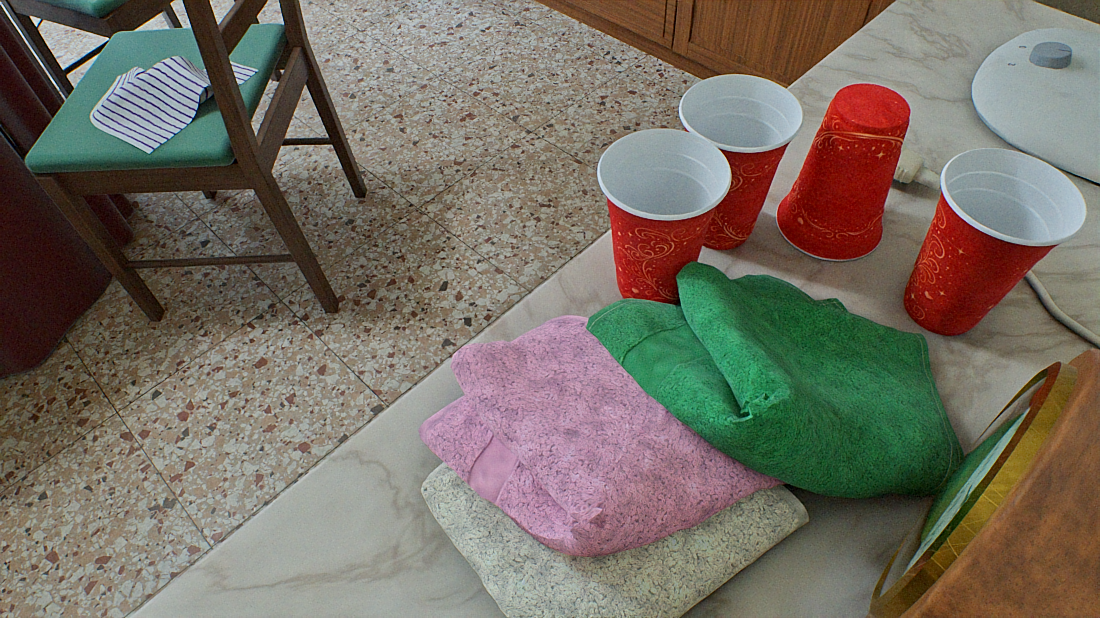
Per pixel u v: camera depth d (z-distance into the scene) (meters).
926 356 0.449
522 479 0.374
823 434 0.364
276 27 1.429
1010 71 0.602
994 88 0.594
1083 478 0.219
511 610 0.341
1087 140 0.545
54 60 1.866
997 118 0.584
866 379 0.418
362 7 2.380
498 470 0.379
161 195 1.828
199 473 1.329
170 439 1.377
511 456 0.382
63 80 1.906
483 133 1.925
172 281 1.638
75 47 2.318
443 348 1.486
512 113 1.975
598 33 2.212
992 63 0.619
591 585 0.350
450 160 1.861
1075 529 0.215
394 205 1.763
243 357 1.493
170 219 1.770
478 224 1.709
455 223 1.714
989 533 0.226
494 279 1.598
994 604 0.224
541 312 0.497
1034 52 0.598
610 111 1.962
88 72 1.361
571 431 0.362
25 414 1.426
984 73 0.619
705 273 0.428
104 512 1.287
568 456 0.351
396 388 1.429
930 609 0.238
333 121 1.597
